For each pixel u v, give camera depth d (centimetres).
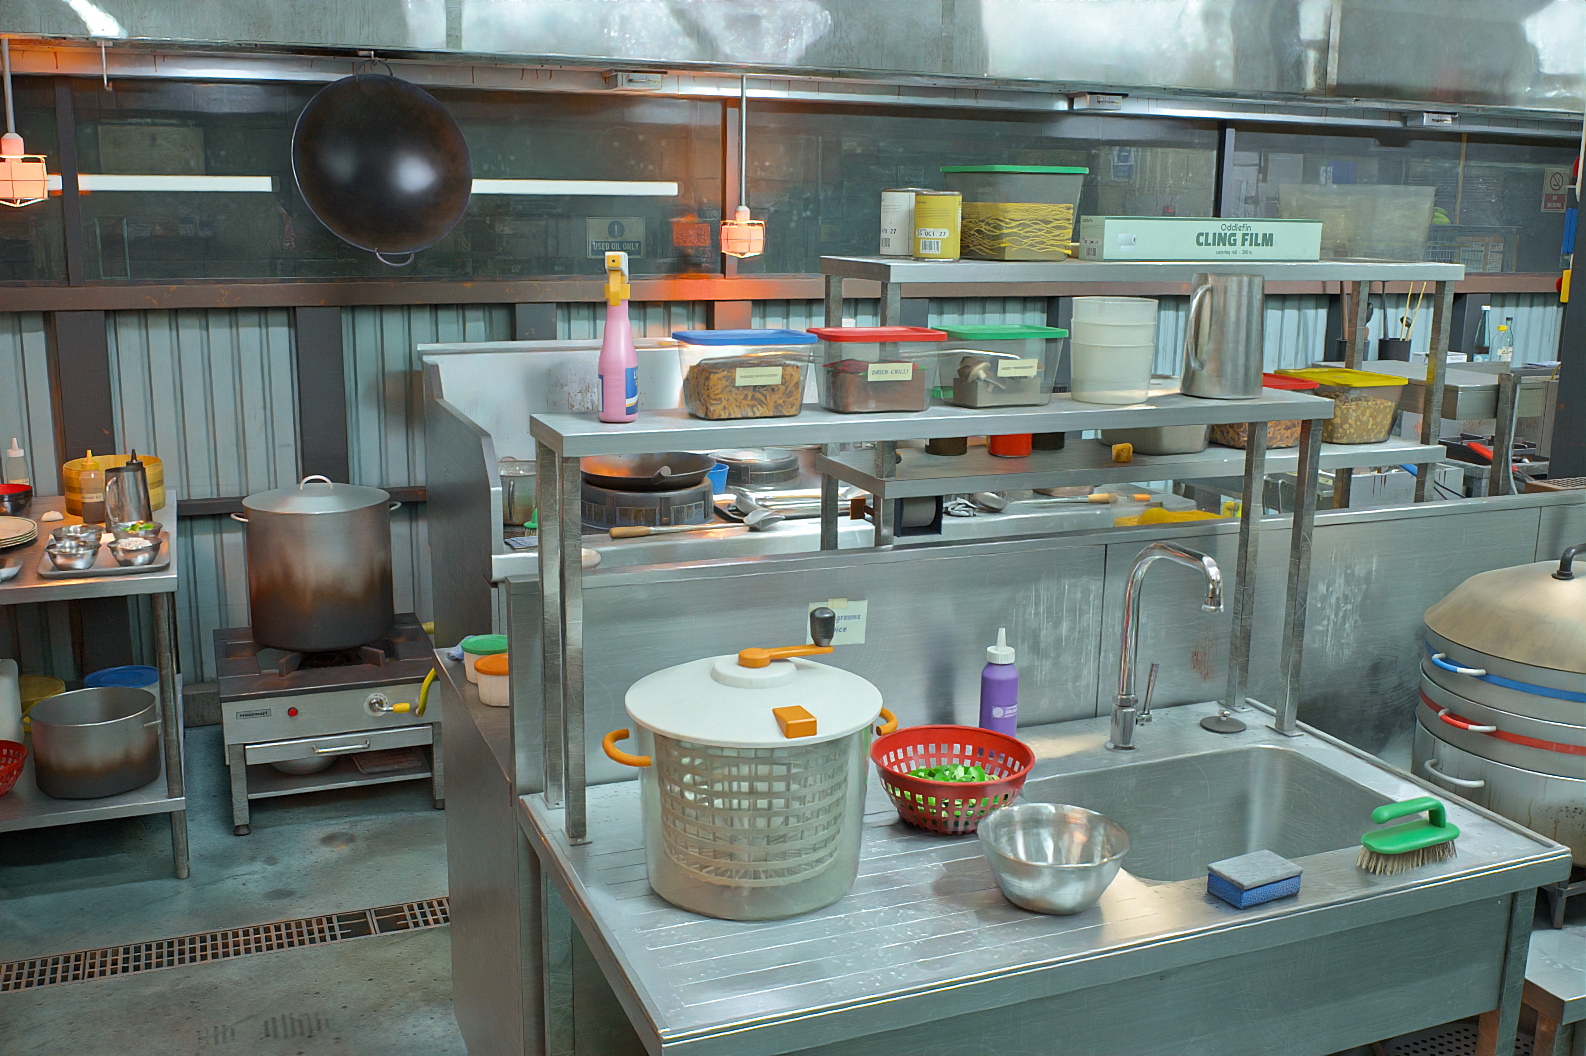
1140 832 237.4
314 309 472.8
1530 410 293.7
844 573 232.3
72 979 328.9
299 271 699.2
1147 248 253.2
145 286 451.8
